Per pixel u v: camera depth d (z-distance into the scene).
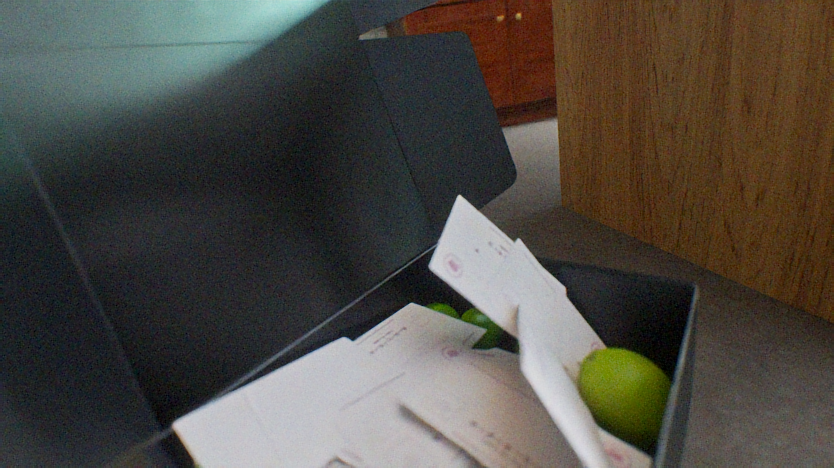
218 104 0.308
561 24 0.690
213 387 0.268
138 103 0.270
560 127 0.760
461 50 0.427
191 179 0.284
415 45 0.428
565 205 0.802
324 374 0.295
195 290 0.272
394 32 1.950
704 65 0.456
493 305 0.300
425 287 0.442
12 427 0.165
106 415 0.211
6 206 0.202
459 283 0.291
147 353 0.247
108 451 0.204
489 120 0.435
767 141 0.408
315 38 0.388
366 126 0.412
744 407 0.320
